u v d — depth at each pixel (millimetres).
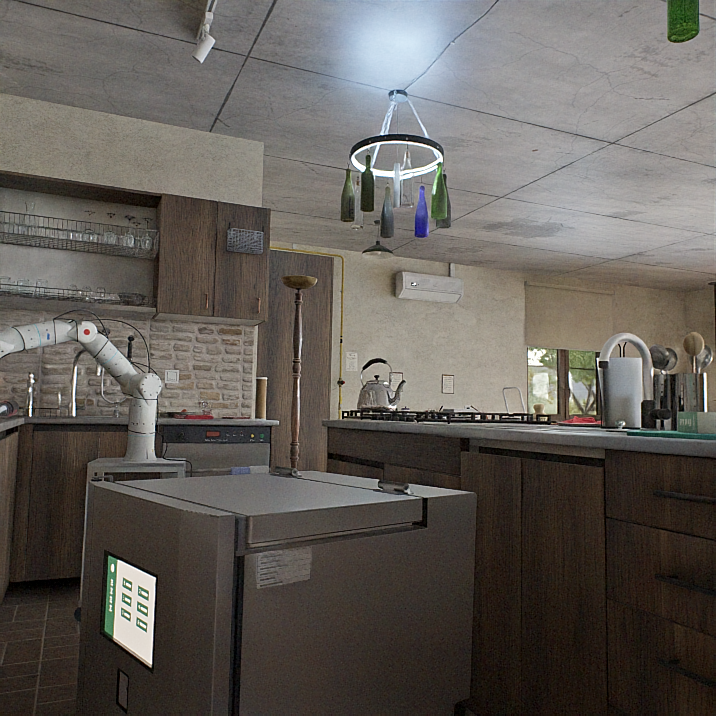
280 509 1025
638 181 5135
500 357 8254
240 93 3830
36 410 3845
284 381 4634
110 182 4102
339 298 7423
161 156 4239
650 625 1342
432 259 7864
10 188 3852
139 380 3156
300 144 4544
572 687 1536
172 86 3764
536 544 1678
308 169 5011
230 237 4063
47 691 2222
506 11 3005
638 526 1383
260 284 4125
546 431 1698
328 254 7341
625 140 4379
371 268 7611
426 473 2212
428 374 7820
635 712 1367
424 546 1195
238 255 4081
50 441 3319
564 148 4527
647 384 1990
